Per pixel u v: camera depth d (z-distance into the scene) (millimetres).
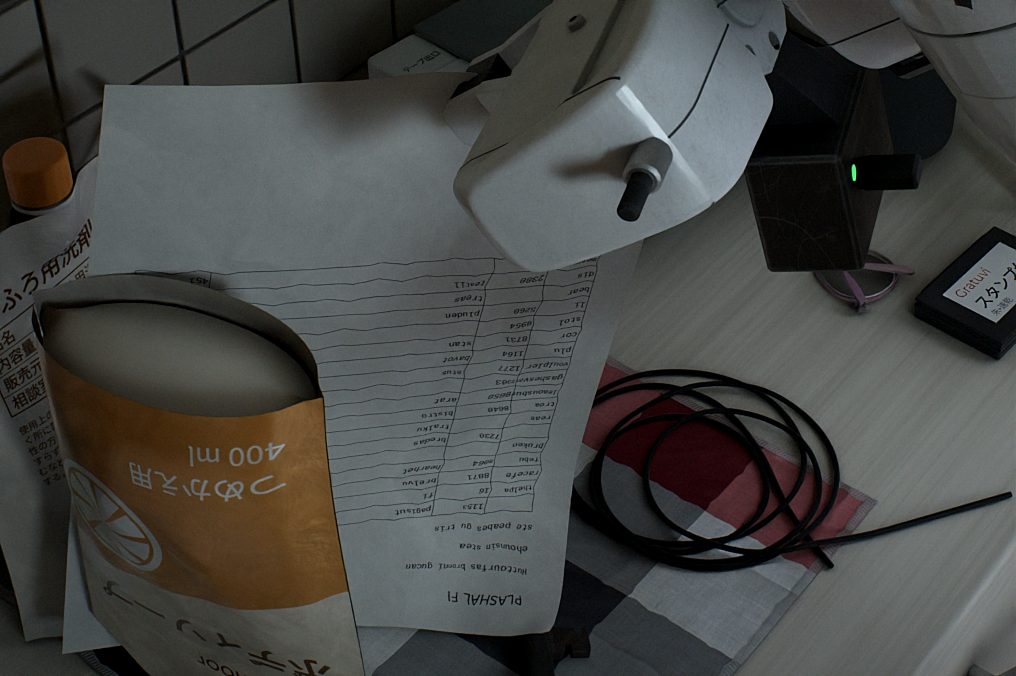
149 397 630
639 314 983
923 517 869
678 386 936
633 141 522
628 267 743
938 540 861
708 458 899
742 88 557
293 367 645
